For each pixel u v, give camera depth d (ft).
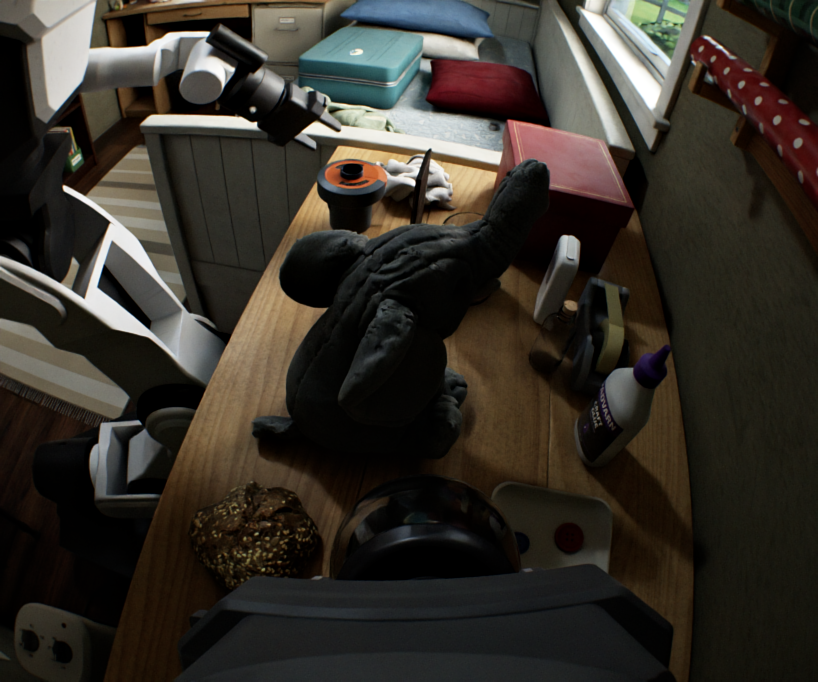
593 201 1.915
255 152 3.049
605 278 2.242
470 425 1.677
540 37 6.606
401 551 0.470
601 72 3.828
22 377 4.151
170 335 1.993
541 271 2.214
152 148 3.042
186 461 1.470
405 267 1.134
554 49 5.160
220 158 3.118
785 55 1.103
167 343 1.969
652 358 1.272
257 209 3.447
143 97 8.141
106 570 3.177
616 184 2.017
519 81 4.801
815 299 1.077
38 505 3.370
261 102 2.114
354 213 2.114
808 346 1.090
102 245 1.608
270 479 1.476
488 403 1.740
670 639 0.281
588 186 1.963
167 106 7.994
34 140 0.940
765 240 1.385
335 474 1.515
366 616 0.298
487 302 2.051
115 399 4.201
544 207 1.181
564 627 0.256
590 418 1.552
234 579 1.168
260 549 1.206
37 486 2.550
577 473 1.590
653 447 1.676
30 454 3.662
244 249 3.793
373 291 1.165
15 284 1.206
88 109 6.834
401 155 2.733
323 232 1.246
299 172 3.138
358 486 1.498
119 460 2.956
